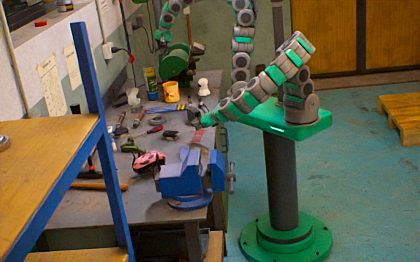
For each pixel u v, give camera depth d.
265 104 2.725
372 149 3.993
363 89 5.263
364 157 3.885
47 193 0.965
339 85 5.461
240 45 2.637
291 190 2.790
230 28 5.181
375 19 5.450
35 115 1.970
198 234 1.812
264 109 2.659
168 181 1.791
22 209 0.909
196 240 1.811
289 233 2.854
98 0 3.026
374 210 3.215
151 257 2.684
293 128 2.415
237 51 2.659
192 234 1.801
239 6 2.557
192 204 1.793
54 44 2.296
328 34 5.540
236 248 3.015
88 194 1.988
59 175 1.029
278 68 2.014
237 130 4.649
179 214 1.776
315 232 2.993
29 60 2.024
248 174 3.847
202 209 1.789
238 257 2.934
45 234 2.037
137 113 2.779
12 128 1.307
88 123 1.277
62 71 2.365
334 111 4.803
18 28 2.328
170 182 1.792
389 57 5.604
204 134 2.405
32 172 1.048
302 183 3.630
